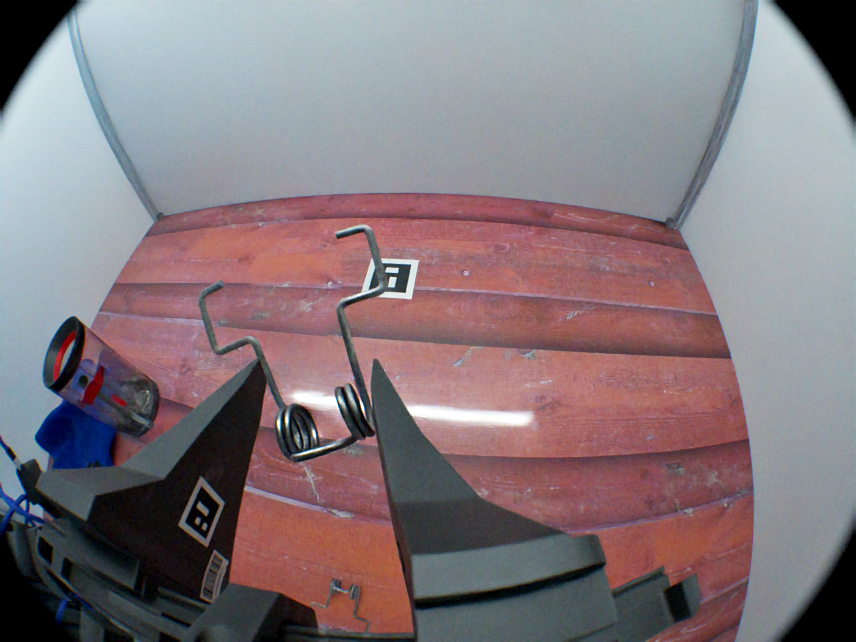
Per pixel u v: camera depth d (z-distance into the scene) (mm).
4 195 163
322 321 483
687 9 196
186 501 56
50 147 262
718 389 379
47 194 304
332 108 488
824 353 181
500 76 415
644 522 298
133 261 622
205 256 591
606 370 417
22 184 213
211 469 69
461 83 435
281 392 423
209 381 434
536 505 331
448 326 468
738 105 284
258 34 345
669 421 365
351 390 102
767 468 260
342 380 430
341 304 111
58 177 324
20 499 88
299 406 107
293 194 665
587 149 498
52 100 198
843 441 113
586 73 375
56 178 318
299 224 614
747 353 361
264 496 344
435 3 316
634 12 250
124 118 423
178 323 498
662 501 308
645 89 363
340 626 256
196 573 52
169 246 630
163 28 270
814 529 109
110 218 537
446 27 352
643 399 388
